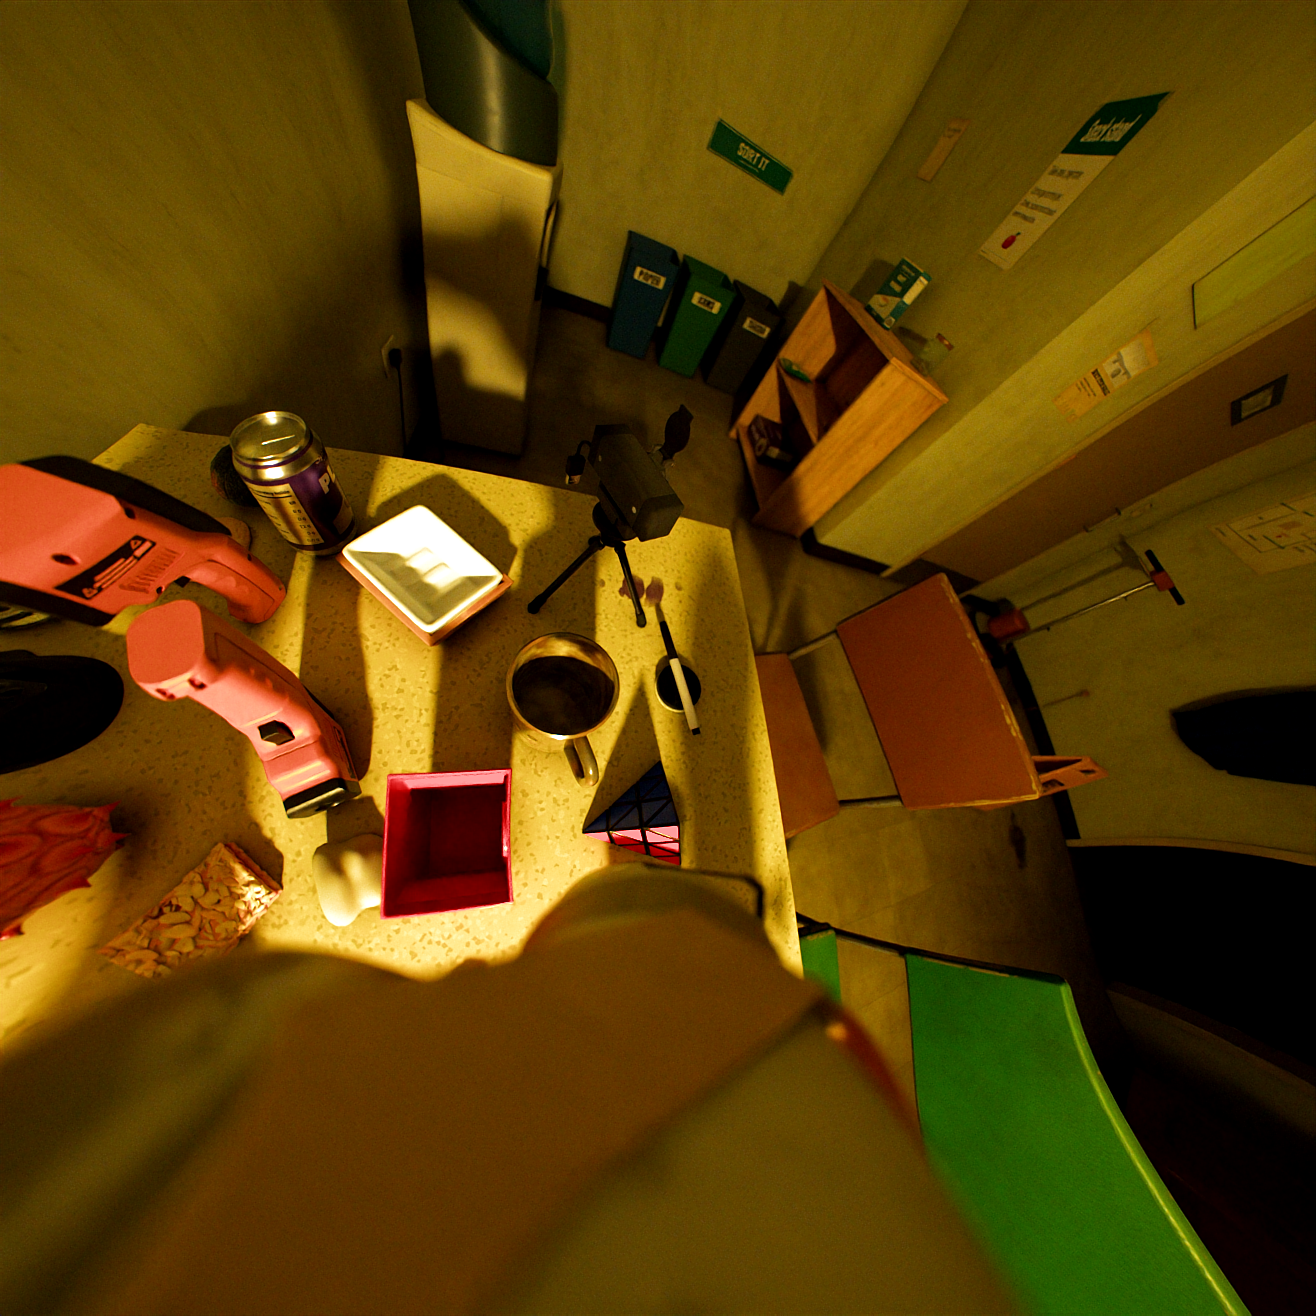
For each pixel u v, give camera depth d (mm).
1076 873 1885
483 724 298
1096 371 876
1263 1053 1274
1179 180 632
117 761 178
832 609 1773
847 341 1537
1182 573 1514
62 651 185
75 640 189
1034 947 1463
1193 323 759
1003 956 1355
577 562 319
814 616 1691
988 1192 314
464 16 449
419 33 475
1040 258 814
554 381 1652
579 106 1146
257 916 181
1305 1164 1238
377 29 507
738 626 458
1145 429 1048
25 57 237
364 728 260
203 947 158
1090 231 724
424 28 467
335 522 269
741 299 1795
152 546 142
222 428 365
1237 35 628
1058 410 1031
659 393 1967
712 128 1229
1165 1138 1097
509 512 391
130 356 259
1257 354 836
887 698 625
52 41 246
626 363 1976
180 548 157
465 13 448
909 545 1838
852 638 682
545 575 378
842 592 1870
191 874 167
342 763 221
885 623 624
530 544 386
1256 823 1265
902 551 1889
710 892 81
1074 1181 276
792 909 338
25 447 218
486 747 292
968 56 1021
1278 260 681
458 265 745
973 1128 333
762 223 1612
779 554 1775
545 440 1463
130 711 189
